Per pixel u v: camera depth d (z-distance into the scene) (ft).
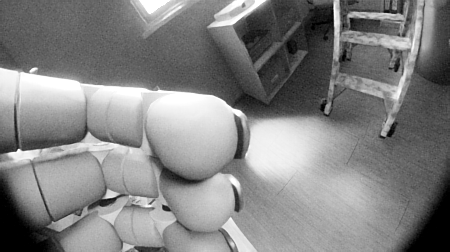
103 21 2.133
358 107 2.342
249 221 1.881
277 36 3.474
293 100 3.500
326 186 1.728
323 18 5.568
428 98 1.228
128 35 2.504
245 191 2.393
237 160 3.038
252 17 3.677
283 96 3.771
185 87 3.556
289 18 3.658
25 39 1.166
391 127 1.462
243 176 2.671
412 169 0.893
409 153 1.083
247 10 2.761
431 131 0.917
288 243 1.304
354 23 4.197
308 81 3.664
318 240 1.125
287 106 3.469
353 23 4.188
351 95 2.629
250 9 2.716
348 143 2.015
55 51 1.662
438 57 0.988
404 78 1.114
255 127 3.503
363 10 4.046
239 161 2.995
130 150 0.190
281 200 1.952
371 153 1.605
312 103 3.125
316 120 2.766
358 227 0.931
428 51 1.214
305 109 3.121
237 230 0.472
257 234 1.632
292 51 4.544
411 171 0.889
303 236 1.291
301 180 2.052
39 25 1.318
